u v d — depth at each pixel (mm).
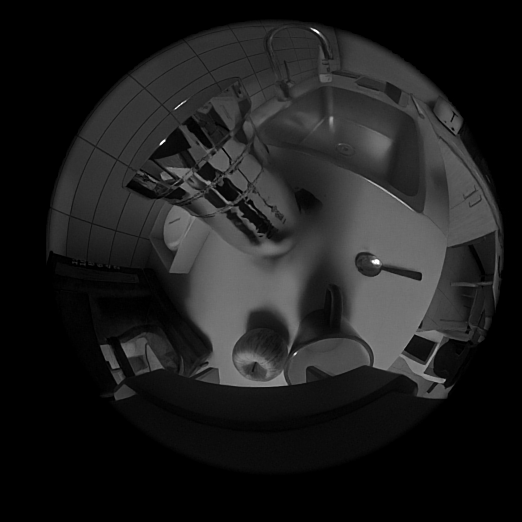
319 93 298
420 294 134
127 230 213
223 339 206
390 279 156
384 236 169
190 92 134
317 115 389
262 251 142
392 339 135
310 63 215
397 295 148
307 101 298
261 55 121
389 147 335
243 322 202
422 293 132
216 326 213
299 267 196
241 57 106
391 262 160
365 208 183
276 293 198
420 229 149
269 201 92
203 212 71
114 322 124
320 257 190
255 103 287
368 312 158
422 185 151
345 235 186
